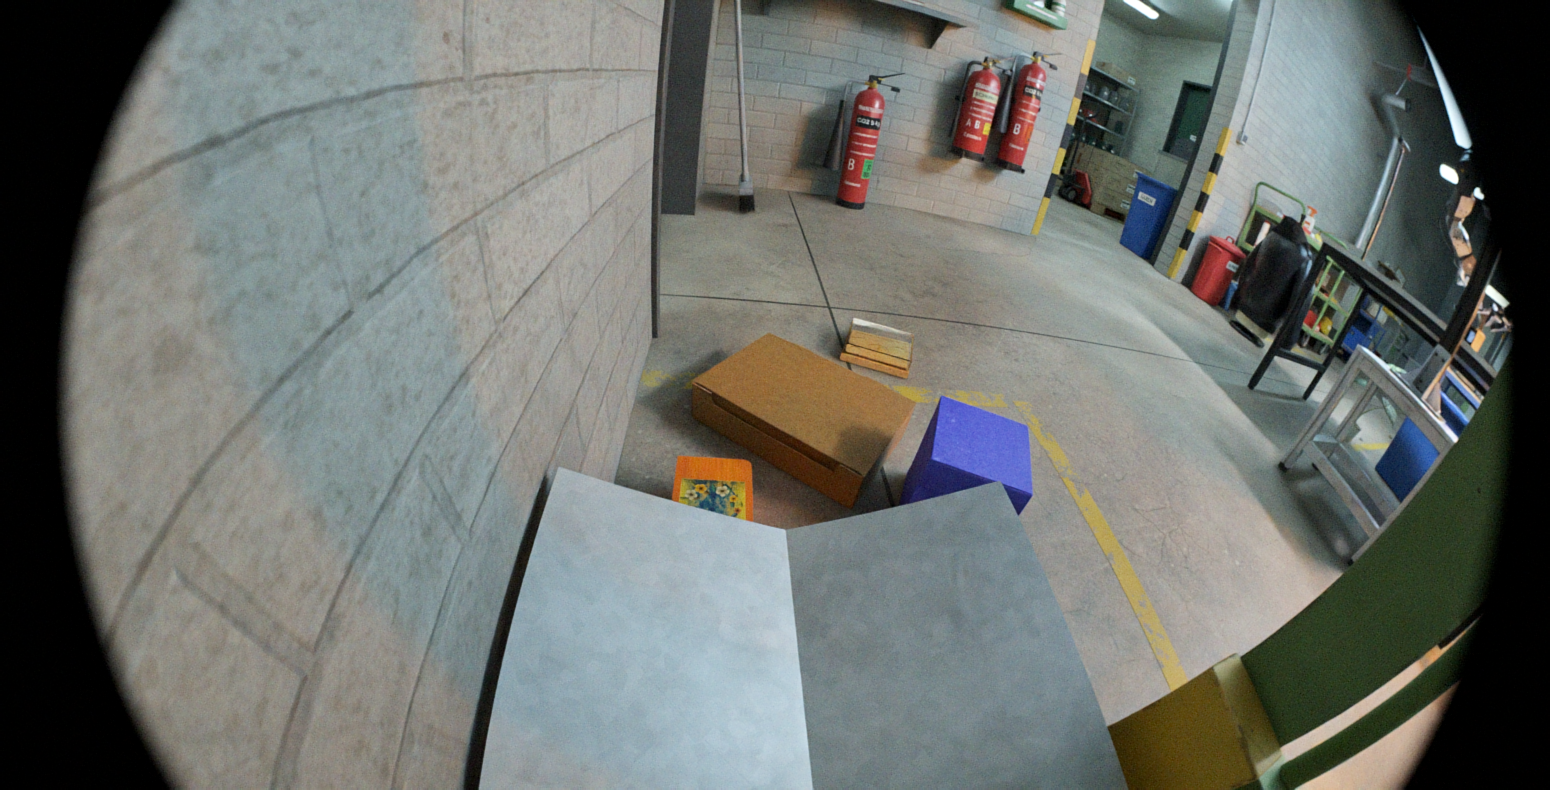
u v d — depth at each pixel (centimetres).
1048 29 163.3
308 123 8.0
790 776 25.0
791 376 78.5
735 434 73.7
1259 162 196.5
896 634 32.7
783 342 86.8
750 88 182.5
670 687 26.6
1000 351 114.7
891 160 208.4
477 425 23.7
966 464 53.8
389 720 12.3
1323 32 118.9
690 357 92.2
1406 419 90.1
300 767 6.6
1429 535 8.0
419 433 17.6
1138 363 127.7
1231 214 224.1
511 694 21.1
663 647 28.6
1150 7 355.1
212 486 6.1
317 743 7.8
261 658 6.7
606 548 32.2
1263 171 200.3
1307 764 15.1
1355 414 80.7
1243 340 193.7
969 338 117.4
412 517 16.8
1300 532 71.6
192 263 5.0
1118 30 467.9
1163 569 62.5
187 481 5.2
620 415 67.3
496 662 23.9
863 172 193.5
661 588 32.1
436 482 19.1
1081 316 149.5
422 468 17.9
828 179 213.1
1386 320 264.3
